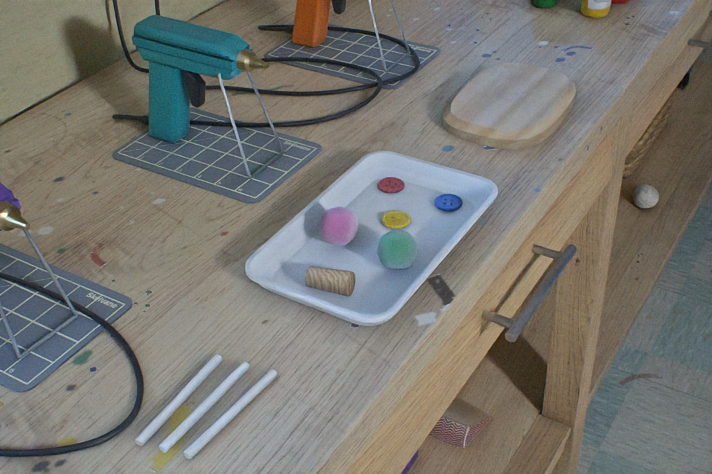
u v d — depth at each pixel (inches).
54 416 27.70
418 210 35.66
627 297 71.52
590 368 59.90
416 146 39.78
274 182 37.65
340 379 28.58
